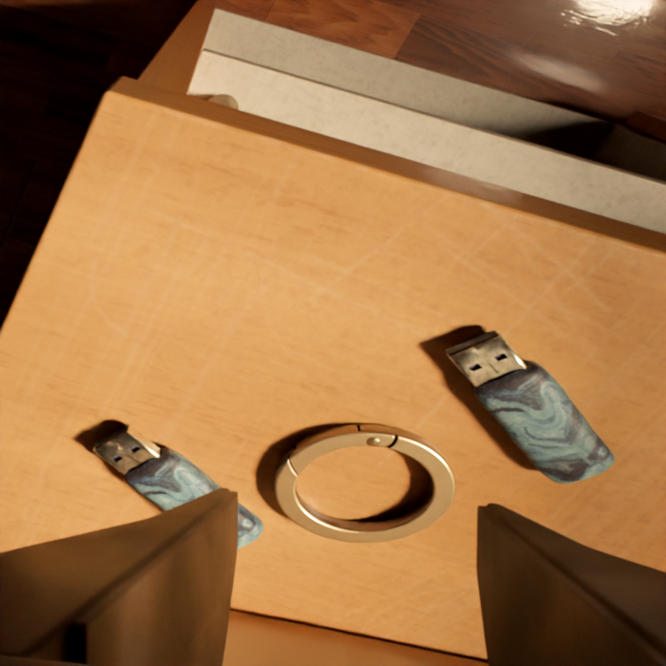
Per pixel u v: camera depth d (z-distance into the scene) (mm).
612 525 237
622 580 83
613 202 556
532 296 209
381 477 240
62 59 1083
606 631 73
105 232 218
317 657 254
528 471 232
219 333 226
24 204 1183
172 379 235
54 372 240
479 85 919
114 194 213
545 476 232
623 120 1021
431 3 992
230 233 213
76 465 254
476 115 933
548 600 89
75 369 238
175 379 235
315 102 554
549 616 88
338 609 265
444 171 223
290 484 239
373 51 1025
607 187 552
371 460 238
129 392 239
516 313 212
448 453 233
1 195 1182
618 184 550
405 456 236
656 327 208
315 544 255
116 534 101
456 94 926
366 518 248
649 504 232
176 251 217
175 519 110
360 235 208
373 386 227
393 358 223
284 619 271
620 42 982
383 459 237
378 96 939
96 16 1053
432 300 213
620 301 207
